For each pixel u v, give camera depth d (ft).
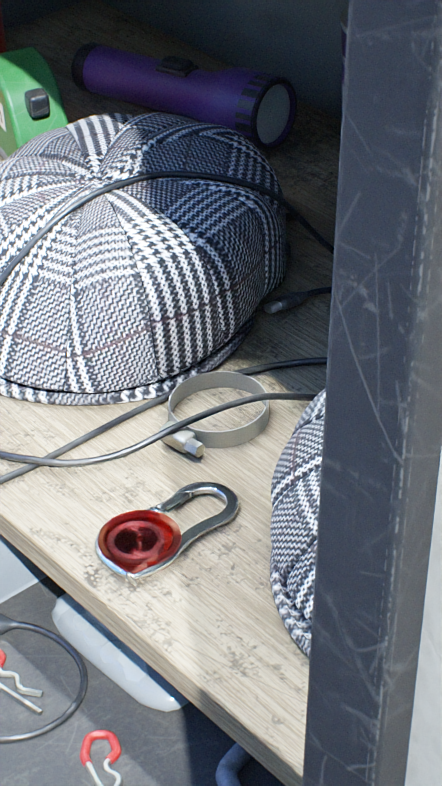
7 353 3.466
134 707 3.294
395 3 1.197
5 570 3.512
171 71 4.296
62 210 3.505
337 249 1.344
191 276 3.384
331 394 1.418
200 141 3.667
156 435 3.301
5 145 4.191
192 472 3.281
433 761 1.576
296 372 3.519
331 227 3.953
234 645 2.915
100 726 3.260
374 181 1.281
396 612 1.473
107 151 3.699
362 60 1.244
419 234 1.265
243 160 3.675
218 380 3.476
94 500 3.229
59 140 3.769
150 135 3.711
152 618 2.975
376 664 1.508
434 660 1.518
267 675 2.858
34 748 3.224
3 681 3.363
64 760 3.198
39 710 3.285
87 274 3.390
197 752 3.199
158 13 4.793
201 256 3.403
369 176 1.283
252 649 2.906
